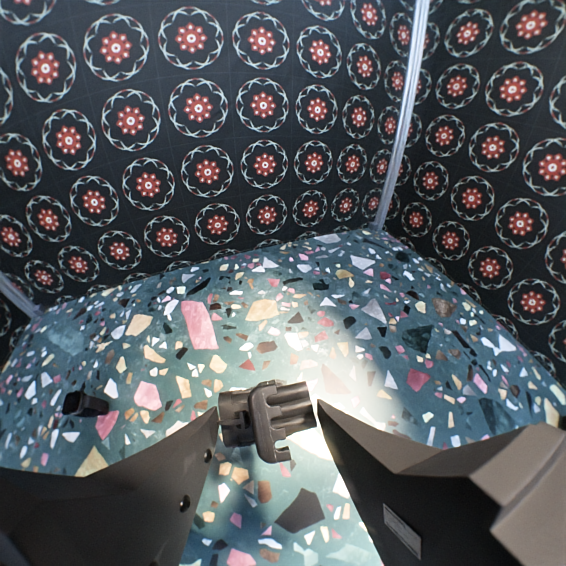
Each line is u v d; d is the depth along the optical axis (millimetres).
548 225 124
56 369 150
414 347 205
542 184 118
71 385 141
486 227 215
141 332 217
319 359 202
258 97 197
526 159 126
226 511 86
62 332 196
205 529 73
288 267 329
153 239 270
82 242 210
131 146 173
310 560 58
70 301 248
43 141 108
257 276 311
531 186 132
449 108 195
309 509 90
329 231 418
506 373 151
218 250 338
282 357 204
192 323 236
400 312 250
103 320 225
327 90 215
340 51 174
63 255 202
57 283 218
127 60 105
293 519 84
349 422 54
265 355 206
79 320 219
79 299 254
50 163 127
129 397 150
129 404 144
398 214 395
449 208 272
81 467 83
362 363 195
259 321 243
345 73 201
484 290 239
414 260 353
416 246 371
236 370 190
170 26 99
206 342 215
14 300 168
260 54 156
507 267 194
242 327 235
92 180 171
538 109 86
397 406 153
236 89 180
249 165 261
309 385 179
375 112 261
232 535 72
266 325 238
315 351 210
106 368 170
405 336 218
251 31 132
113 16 66
